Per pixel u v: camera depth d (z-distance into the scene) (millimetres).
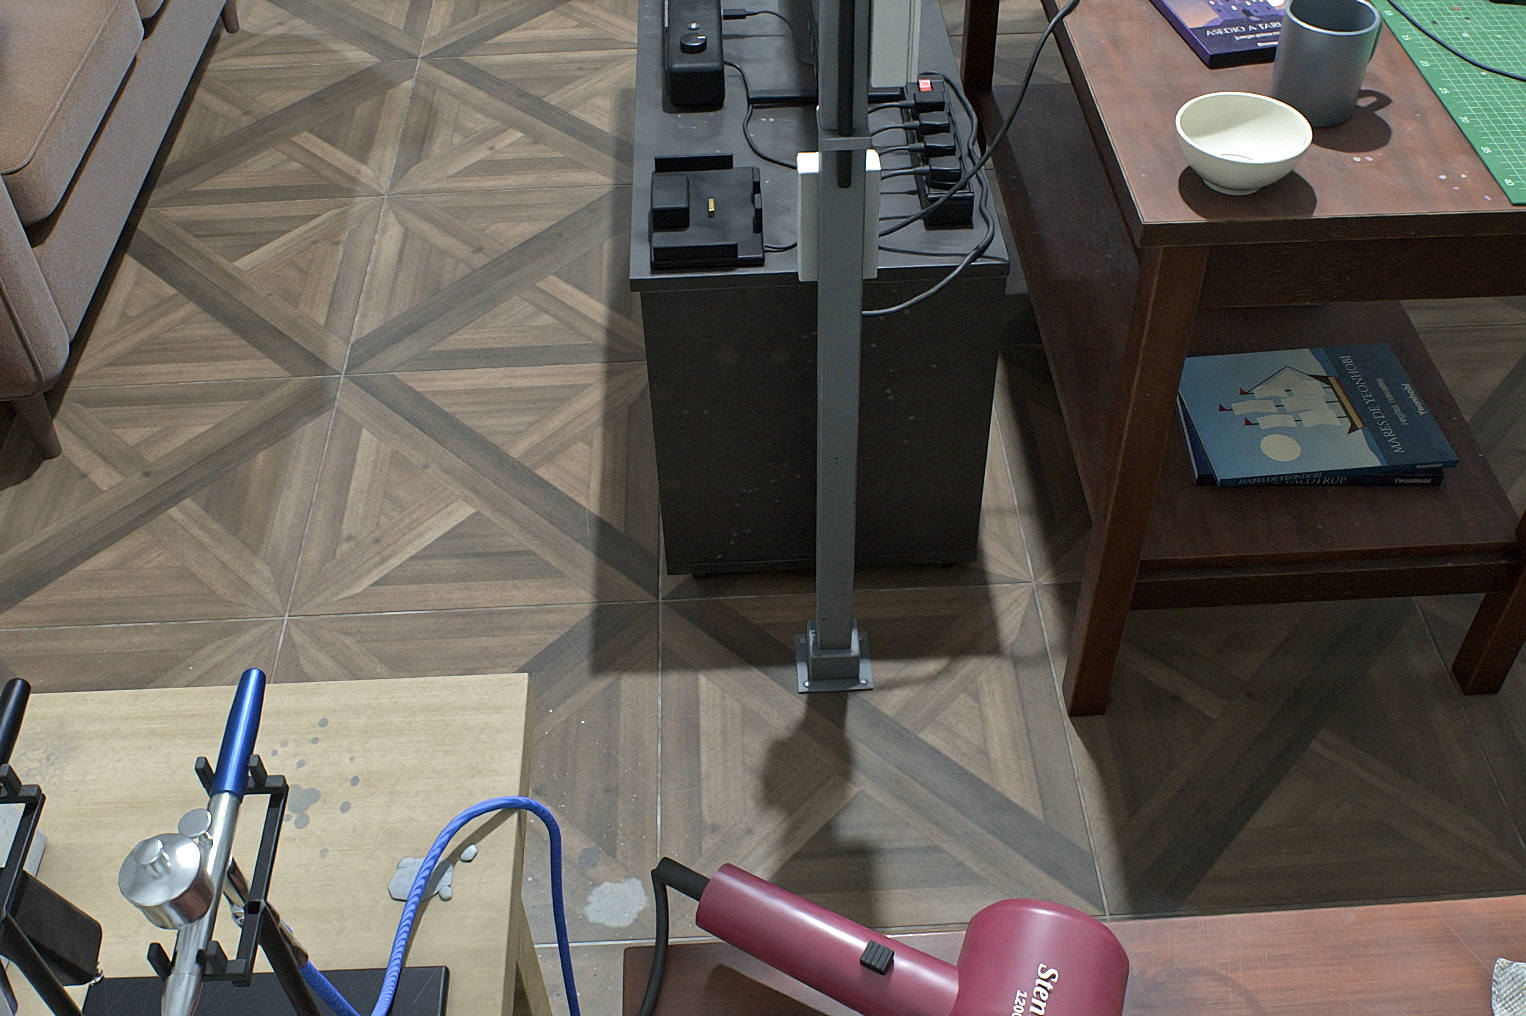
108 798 778
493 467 2114
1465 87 1358
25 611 1942
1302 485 1715
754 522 1847
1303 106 1306
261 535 2030
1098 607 1649
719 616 1912
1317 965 697
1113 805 1701
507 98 2822
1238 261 1345
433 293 2401
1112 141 1310
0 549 2022
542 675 1851
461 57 2938
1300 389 1787
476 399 2217
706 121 1799
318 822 766
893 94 1813
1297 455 1708
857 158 1329
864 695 1819
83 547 2022
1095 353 1889
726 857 1665
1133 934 711
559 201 2575
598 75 2873
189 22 2621
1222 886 1624
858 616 1907
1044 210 2110
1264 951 703
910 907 1616
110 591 1964
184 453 2149
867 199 1407
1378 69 1389
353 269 2451
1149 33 1443
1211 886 1625
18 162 1941
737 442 1753
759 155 1744
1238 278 1358
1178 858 1650
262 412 2208
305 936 720
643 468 2105
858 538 1875
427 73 2896
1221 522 1678
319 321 2357
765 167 1726
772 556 1892
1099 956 629
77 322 2121
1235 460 1704
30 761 795
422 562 1989
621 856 1669
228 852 510
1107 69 1396
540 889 1642
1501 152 1281
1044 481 2070
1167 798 1705
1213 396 1782
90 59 2137
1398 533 1660
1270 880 1628
